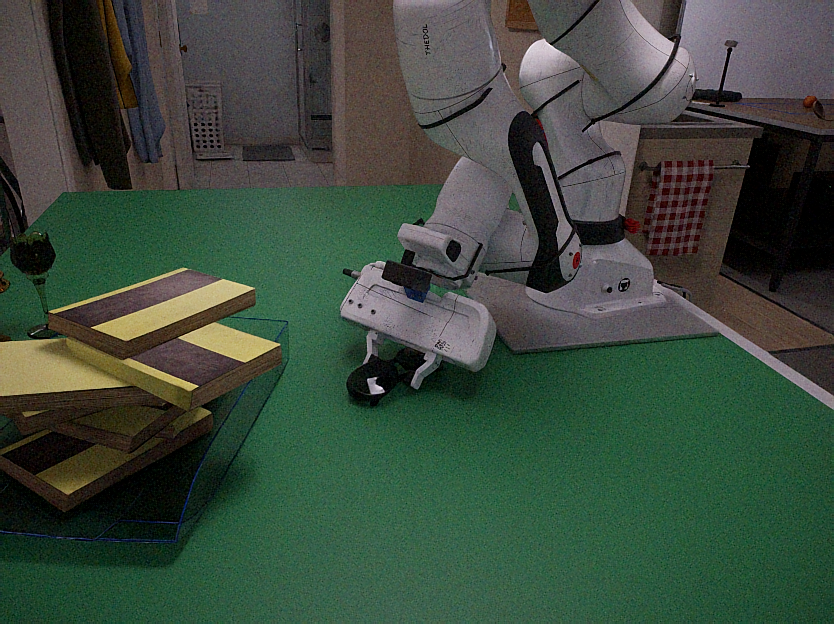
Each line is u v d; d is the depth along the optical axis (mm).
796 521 588
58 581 494
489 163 727
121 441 566
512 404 749
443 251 720
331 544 540
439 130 711
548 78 892
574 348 881
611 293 982
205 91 6017
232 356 567
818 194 3990
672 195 2228
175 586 494
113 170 2049
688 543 558
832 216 3828
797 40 4073
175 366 544
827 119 3263
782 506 606
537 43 921
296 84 6238
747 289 3308
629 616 486
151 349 571
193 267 1102
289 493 595
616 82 811
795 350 2692
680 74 800
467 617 479
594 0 733
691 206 2275
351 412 720
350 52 3893
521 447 674
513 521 574
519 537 556
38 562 510
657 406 758
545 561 532
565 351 875
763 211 3869
